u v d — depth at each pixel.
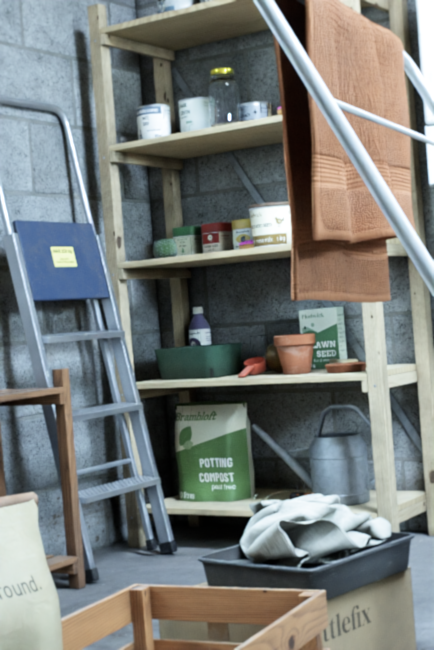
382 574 2.192
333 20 1.312
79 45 3.846
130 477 3.735
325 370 3.609
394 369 3.435
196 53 3.994
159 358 3.756
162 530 3.590
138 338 4.018
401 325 3.637
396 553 2.223
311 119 1.253
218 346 3.665
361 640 2.154
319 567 2.038
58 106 3.738
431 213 3.568
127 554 3.646
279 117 3.388
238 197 3.932
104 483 3.819
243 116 3.597
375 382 3.264
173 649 2.050
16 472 3.475
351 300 1.495
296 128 1.328
